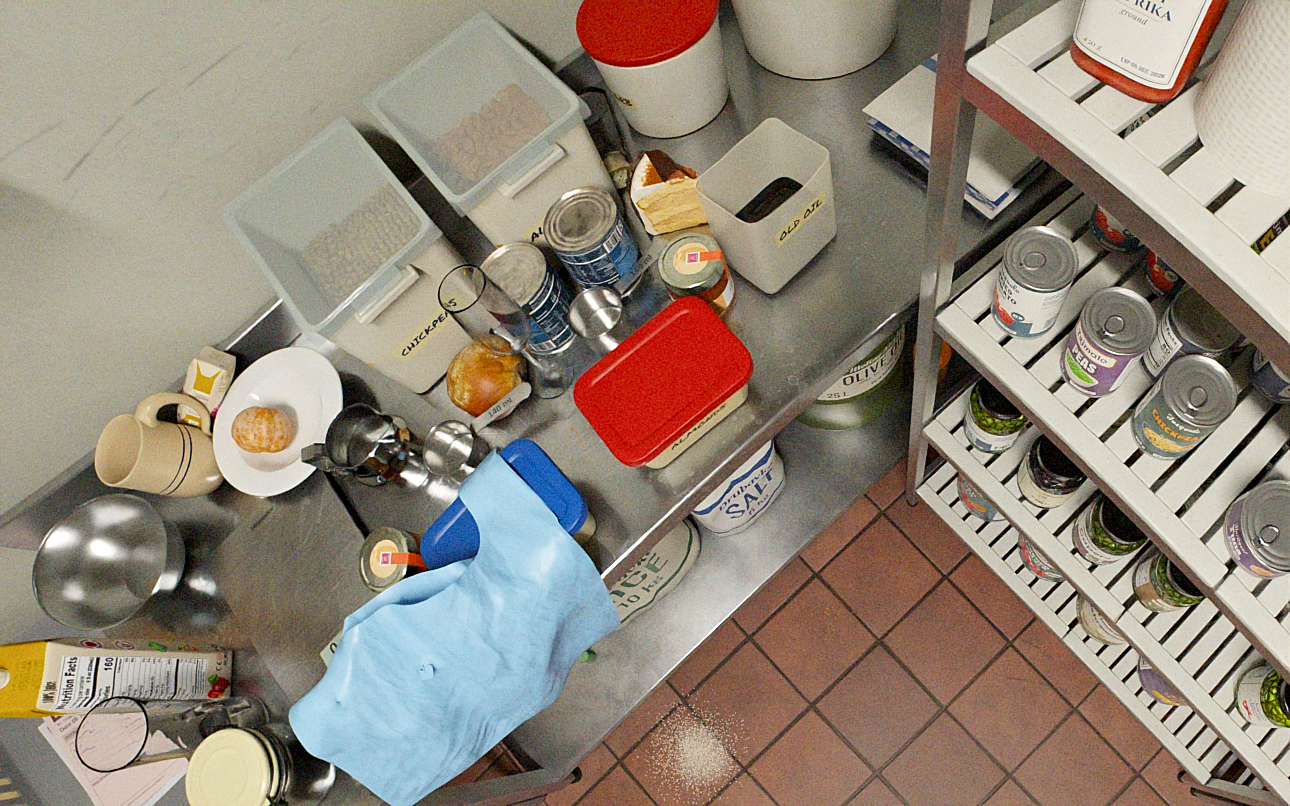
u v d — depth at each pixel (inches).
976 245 34.28
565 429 32.25
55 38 20.56
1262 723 40.88
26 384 26.07
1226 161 16.76
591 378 29.13
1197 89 17.52
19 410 26.53
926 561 66.25
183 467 28.78
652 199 31.49
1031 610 59.66
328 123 27.38
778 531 60.05
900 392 62.41
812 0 30.49
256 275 29.67
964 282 32.76
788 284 33.72
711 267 30.27
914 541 66.56
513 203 28.07
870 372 52.43
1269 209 16.84
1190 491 30.59
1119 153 17.01
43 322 25.07
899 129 33.51
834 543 66.40
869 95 35.94
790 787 62.43
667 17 29.83
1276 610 29.72
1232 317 17.58
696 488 31.87
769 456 52.15
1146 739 63.68
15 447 27.34
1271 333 16.86
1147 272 31.83
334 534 30.28
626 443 28.74
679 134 35.14
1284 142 15.16
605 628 34.93
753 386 32.74
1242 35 14.29
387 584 27.42
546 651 29.92
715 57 32.21
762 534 59.98
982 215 34.60
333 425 28.11
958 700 64.05
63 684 22.84
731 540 59.85
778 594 65.50
